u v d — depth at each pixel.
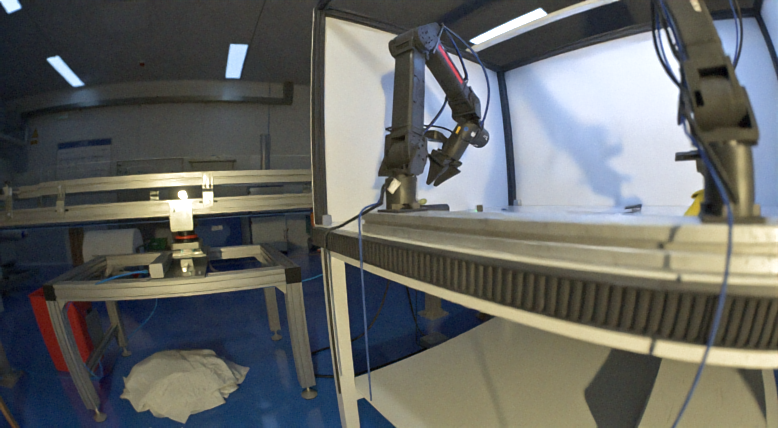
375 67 0.923
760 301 0.062
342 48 0.856
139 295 0.720
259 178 1.077
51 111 2.406
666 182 0.710
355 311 2.050
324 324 1.820
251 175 1.061
